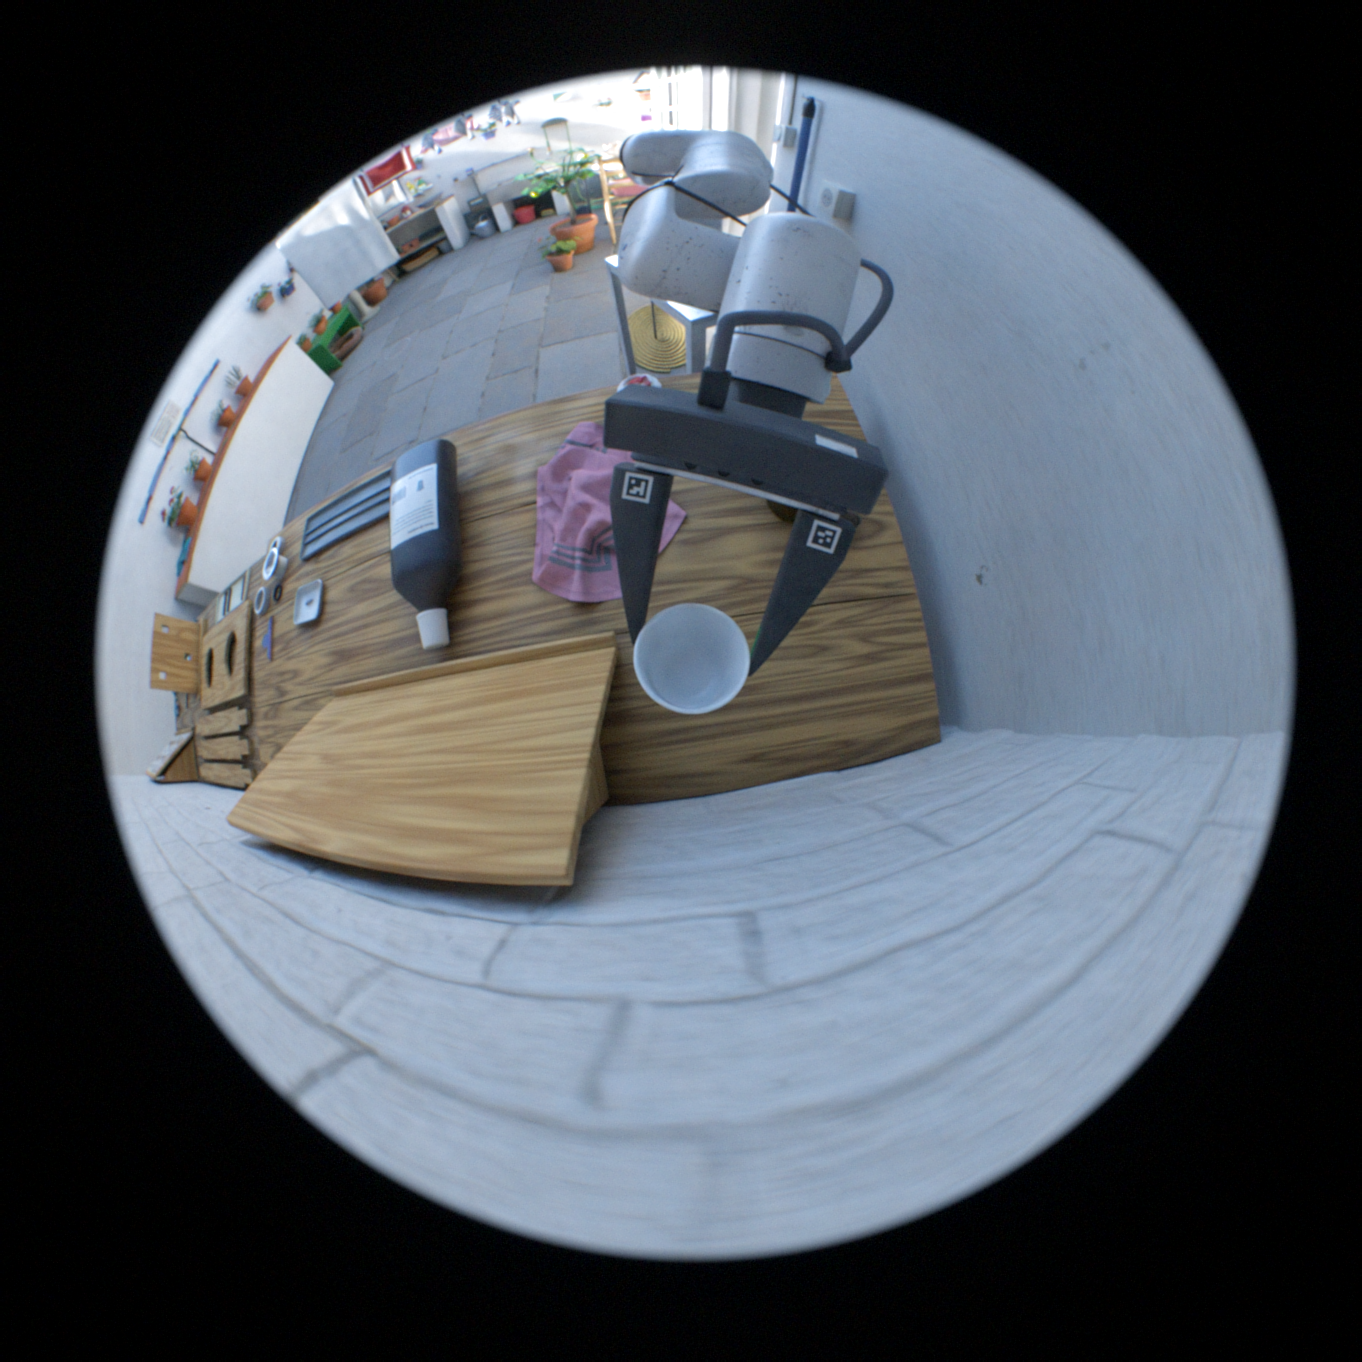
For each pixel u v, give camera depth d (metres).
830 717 0.500
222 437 0.718
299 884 0.165
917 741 0.496
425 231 1.399
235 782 0.495
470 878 0.196
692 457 0.163
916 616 0.513
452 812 0.242
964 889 0.146
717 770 0.494
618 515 0.260
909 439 0.534
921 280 0.305
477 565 0.521
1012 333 0.221
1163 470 0.114
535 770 0.283
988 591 0.445
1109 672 0.244
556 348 1.529
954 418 0.403
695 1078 0.073
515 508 0.531
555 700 0.383
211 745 0.503
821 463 0.152
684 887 0.232
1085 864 0.105
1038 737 0.366
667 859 0.282
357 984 0.088
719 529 0.524
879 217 0.270
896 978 0.103
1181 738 0.136
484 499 0.532
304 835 0.201
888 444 0.603
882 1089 0.052
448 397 1.510
